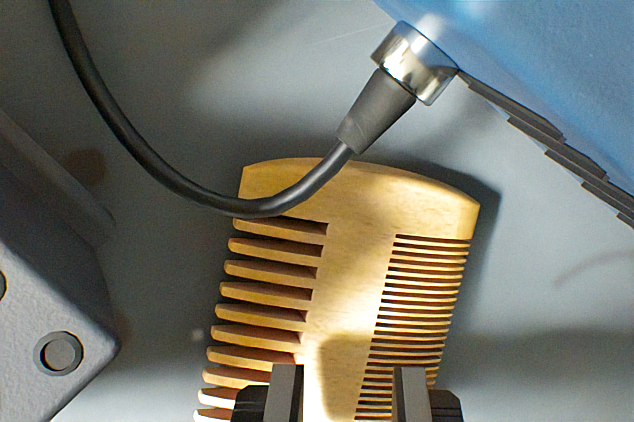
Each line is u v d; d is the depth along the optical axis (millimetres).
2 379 235
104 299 254
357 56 303
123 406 314
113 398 313
